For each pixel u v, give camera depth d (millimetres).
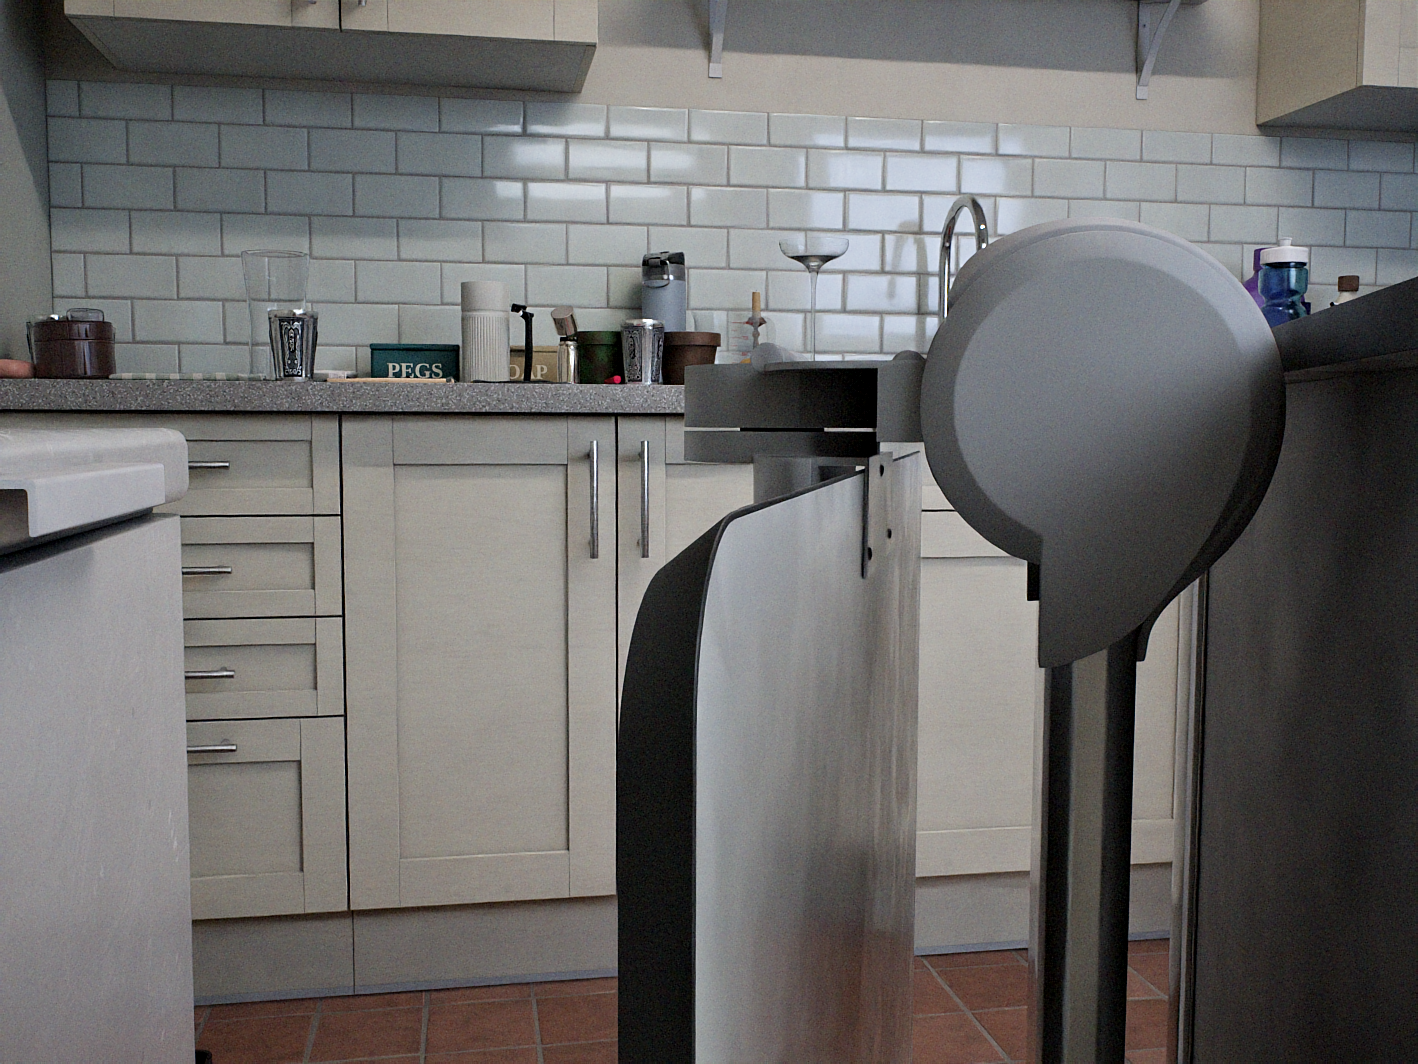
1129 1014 1964
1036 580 318
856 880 255
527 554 1958
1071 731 233
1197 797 439
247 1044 1857
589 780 1993
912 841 443
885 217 2592
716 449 271
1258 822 346
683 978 115
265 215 2391
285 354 1938
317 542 1896
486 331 2230
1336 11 2465
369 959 2021
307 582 1906
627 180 2499
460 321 2465
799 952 179
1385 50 2400
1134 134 2669
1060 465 228
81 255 2341
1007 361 228
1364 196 2769
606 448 1958
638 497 1972
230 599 1881
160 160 2351
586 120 2476
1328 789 276
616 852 2164
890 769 337
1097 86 2657
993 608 2094
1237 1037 369
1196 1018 440
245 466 1878
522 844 1991
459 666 1953
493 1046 1855
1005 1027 1918
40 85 2288
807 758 182
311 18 2074
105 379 1904
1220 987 397
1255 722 353
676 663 115
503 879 1982
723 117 2521
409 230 2436
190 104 2353
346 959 2015
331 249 2415
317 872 1933
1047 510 229
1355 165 2760
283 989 2002
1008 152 2626
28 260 2216
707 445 273
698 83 2517
